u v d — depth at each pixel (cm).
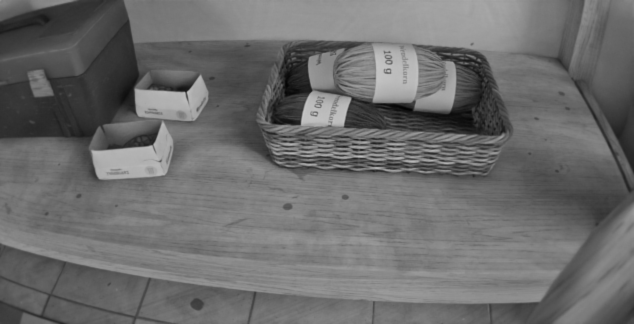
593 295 7.3
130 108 74.7
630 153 80.5
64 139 69.0
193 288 75.6
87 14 64.4
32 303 70.8
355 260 50.2
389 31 92.4
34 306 70.3
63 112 65.3
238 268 53.6
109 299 73.3
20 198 58.5
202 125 70.1
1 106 64.5
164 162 61.0
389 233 52.9
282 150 59.1
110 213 56.4
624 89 91.5
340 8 90.2
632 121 79.6
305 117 58.1
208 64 84.7
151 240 52.9
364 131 54.3
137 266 57.0
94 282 76.0
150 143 63.7
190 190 59.3
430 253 50.4
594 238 8.7
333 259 50.4
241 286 56.5
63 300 72.2
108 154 58.2
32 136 69.5
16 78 60.4
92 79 63.6
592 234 9.0
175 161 63.8
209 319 70.9
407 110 70.2
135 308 72.2
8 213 56.1
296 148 58.2
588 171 59.1
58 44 57.5
